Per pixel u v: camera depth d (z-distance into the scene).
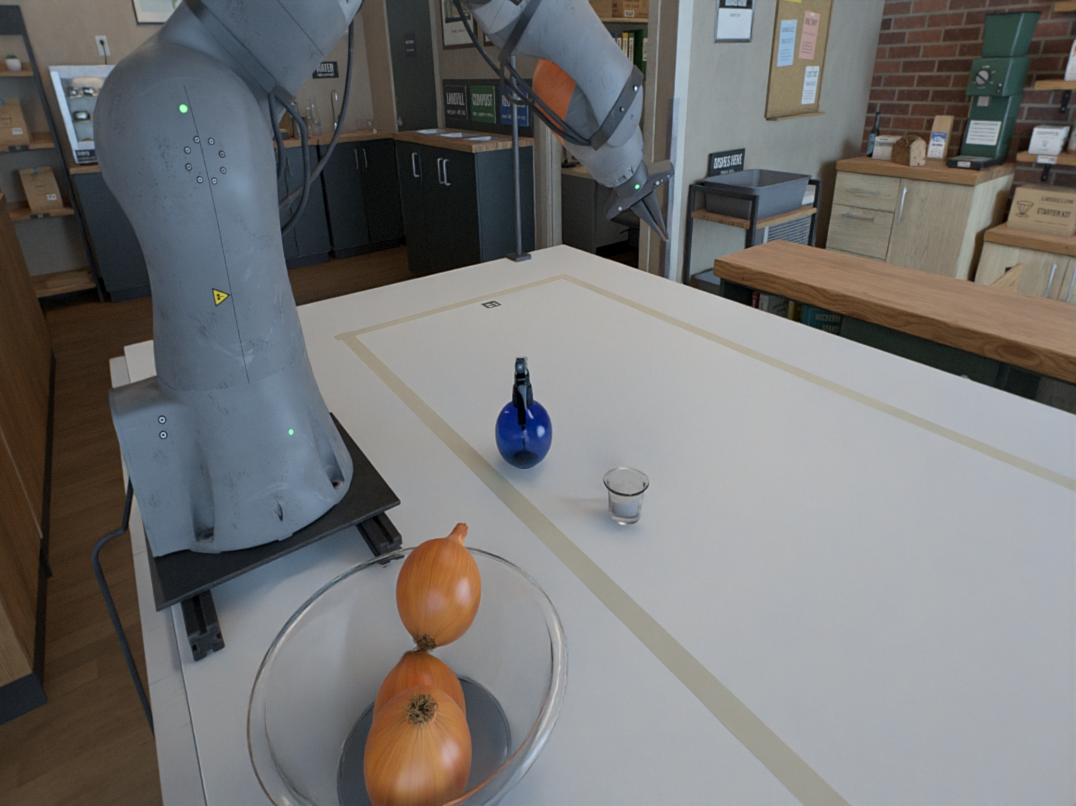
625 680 0.591
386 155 5.761
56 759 1.603
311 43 0.666
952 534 0.756
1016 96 3.315
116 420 0.651
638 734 0.543
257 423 0.696
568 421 1.025
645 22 4.840
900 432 0.963
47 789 1.535
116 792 1.524
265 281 0.656
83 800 1.509
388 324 1.441
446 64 4.711
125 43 4.790
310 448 0.748
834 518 0.789
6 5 4.324
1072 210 3.146
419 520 0.811
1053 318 1.355
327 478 0.768
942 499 0.815
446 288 1.666
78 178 4.479
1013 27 3.134
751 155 3.496
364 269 5.503
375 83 5.877
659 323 1.397
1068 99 3.263
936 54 3.715
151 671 0.620
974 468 0.874
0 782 1.554
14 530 1.894
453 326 1.419
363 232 5.834
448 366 1.228
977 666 0.592
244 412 0.687
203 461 0.694
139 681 0.791
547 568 0.726
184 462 0.691
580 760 0.524
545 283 1.679
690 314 1.441
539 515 0.812
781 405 1.050
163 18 4.875
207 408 0.675
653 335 1.337
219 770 0.526
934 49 3.717
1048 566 0.704
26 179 4.516
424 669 0.501
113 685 1.794
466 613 0.526
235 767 0.528
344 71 5.818
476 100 4.427
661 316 1.435
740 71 3.240
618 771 0.515
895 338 1.477
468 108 4.549
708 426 0.997
